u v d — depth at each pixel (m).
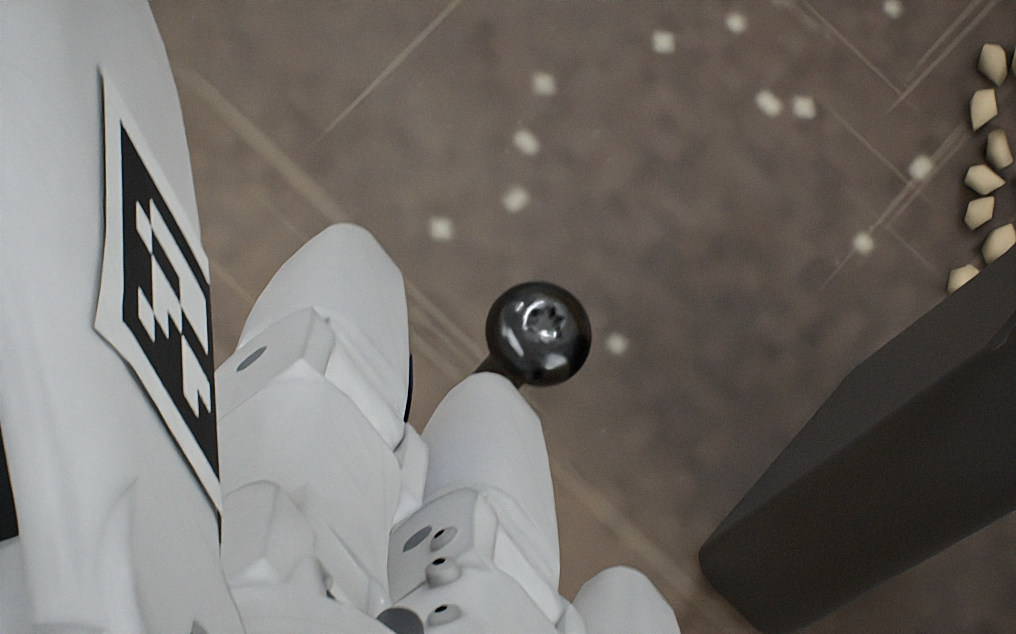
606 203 0.342
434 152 0.338
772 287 0.344
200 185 0.330
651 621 0.252
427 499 0.236
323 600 0.163
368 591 0.185
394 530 0.237
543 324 0.307
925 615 0.337
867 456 0.284
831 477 0.292
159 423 0.107
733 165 0.348
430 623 0.210
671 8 0.352
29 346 0.101
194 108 0.332
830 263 0.347
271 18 0.338
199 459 0.110
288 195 0.332
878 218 0.350
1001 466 0.266
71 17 0.111
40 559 0.097
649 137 0.346
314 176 0.334
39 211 0.104
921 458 0.275
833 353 0.344
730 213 0.346
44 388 0.101
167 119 0.122
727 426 0.338
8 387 0.100
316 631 0.158
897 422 0.276
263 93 0.335
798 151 0.350
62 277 0.103
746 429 0.338
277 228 0.331
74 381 0.102
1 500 0.108
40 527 0.098
